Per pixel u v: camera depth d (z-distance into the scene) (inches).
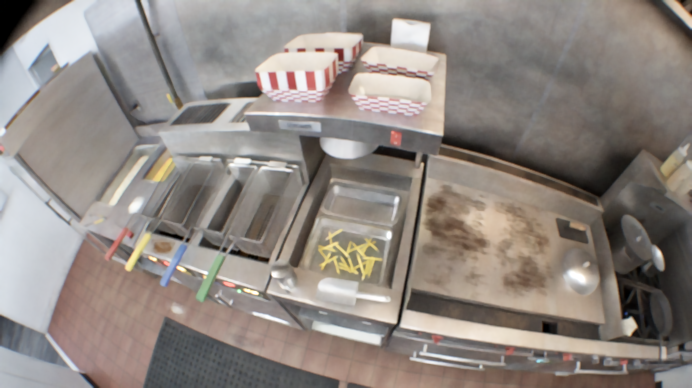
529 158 42.73
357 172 46.86
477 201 42.77
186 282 50.77
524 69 28.62
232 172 44.43
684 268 29.77
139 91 40.46
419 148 20.32
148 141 51.90
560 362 43.48
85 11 15.83
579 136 34.37
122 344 60.15
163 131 36.21
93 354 56.37
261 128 21.22
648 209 33.09
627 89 22.74
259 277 35.78
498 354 42.57
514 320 35.03
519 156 43.17
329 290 35.29
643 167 27.06
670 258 34.40
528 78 29.63
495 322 34.90
